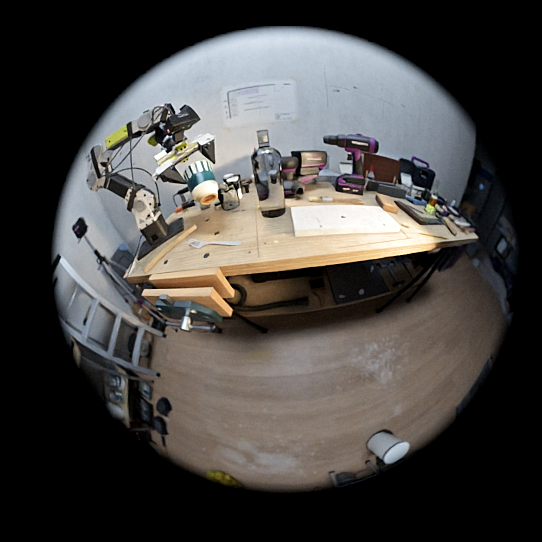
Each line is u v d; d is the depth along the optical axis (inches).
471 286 29.77
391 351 27.55
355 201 16.09
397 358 25.46
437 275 41.25
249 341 35.40
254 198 19.95
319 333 35.76
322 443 12.37
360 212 13.50
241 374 28.41
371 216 12.87
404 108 12.36
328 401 21.78
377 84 9.43
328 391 23.83
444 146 15.42
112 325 21.55
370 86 10.65
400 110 13.41
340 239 11.57
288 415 19.96
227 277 36.17
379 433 9.95
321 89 14.05
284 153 26.49
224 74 8.86
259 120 19.90
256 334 36.90
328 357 30.56
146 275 10.61
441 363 17.32
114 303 25.87
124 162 15.17
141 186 9.11
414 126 15.54
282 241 11.93
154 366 25.05
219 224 15.35
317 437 14.13
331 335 34.86
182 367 27.57
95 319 13.65
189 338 35.06
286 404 22.33
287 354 32.36
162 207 30.76
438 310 30.73
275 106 17.62
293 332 36.76
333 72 9.68
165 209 31.53
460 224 12.17
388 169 21.53
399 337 29.71
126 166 16.47
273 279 35.17
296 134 23.10
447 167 20.95
